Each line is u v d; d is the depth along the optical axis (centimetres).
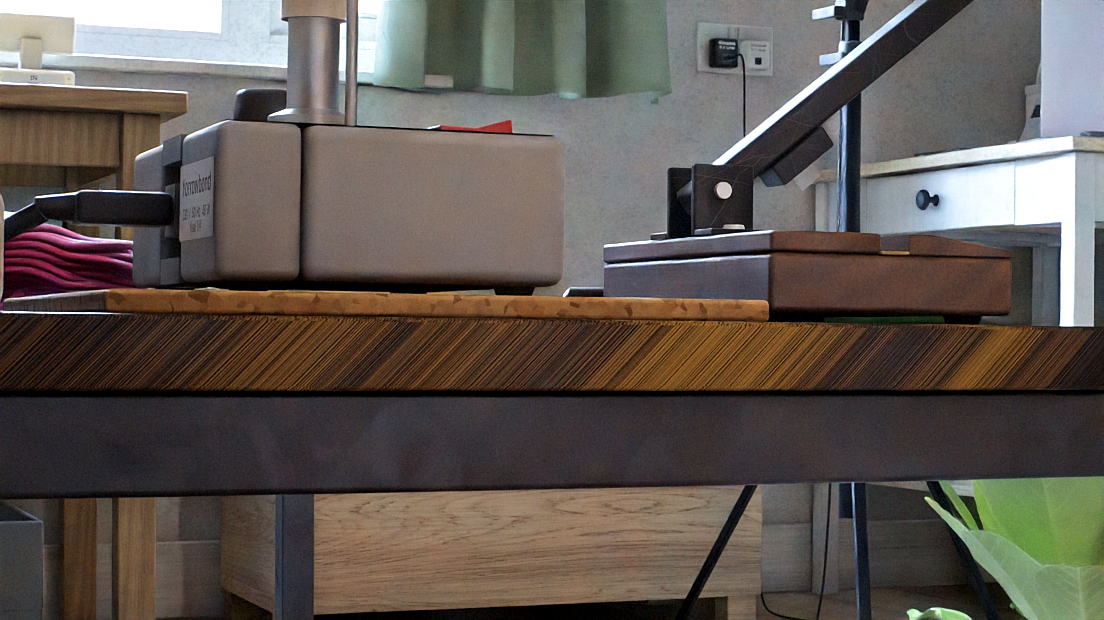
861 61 71.6
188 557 353.2
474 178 59.4
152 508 295.0
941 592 405.1
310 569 171.0
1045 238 402.8
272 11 375.8
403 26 358.0
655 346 58.2
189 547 353.3
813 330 60.4
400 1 358.0
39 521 292.1
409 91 372.0
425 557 328.4
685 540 347.7
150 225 60.8
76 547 337.0
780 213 403.8
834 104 71.1
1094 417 65.3
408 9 357.9
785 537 402.3
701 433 59.5
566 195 384.9
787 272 63.9
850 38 317.3
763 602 372.4
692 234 68.6
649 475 58.8
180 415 53.2
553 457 57.6
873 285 65.2
